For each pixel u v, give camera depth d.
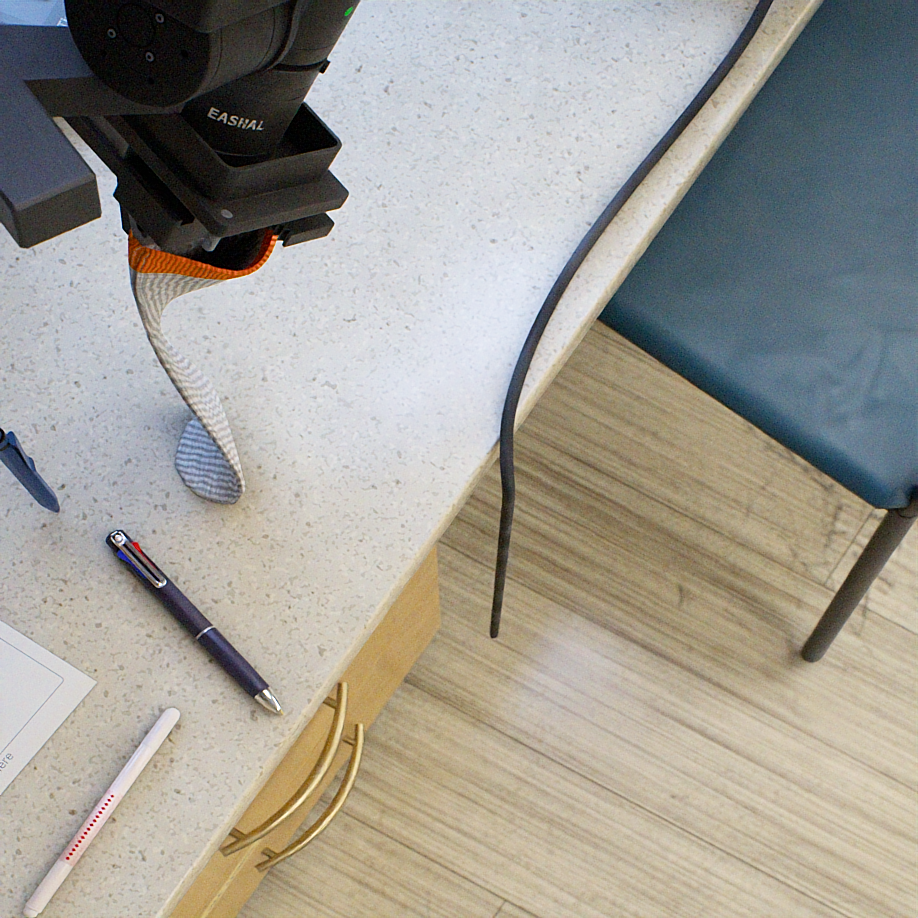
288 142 0.656
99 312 0.925
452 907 1.593
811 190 1.225
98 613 0.890
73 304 0.925
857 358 1.199
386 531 0.902
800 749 1.631
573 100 0.956
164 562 0.896
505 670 1.641
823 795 1.622
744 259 1.213
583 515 1.676
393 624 1.324
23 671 0.881
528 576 1.662
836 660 1.649
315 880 1.596
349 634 0.890
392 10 0.966
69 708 0.878
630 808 1.616
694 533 1.674
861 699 1.642
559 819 1.612
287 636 0.889
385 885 1.596
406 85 0.957
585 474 1.684
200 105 0.602
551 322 0.928
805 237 1.217
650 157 0.941
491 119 0.953
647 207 0.944
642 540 1.671
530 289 0.932
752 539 1.674
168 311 0.926
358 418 0.915
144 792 0.870
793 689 1.643
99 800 0.869
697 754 1.628
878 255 1.215
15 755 0.872
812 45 1.249
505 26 0.965
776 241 1.216
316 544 0.900
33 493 0.851
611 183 0.946
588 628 1.652
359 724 1.454
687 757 1.627
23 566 0.894
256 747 0.876
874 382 1.195
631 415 1.698
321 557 0.898
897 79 1.245
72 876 0.861
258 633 0.889
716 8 0.970
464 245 0.937
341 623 0.891
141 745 0.868
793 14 0.970
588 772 1.622
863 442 1.186
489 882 1.599
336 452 0.910
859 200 1.224
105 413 0.913
